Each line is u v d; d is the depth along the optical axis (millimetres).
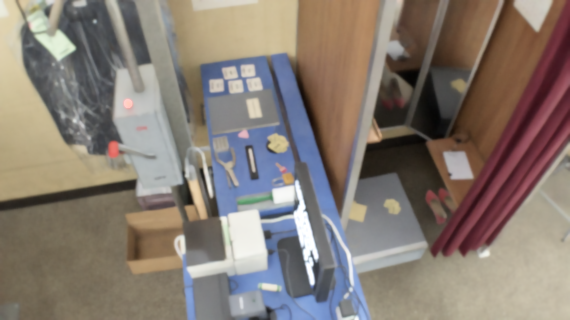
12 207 2648
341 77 1442
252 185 1683
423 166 2882
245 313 1204
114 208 2675
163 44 960
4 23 1685
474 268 2446
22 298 2307
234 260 1377
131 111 1026
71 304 2300
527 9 1770
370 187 2578
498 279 2402
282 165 1740
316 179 1701
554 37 1197
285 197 1599
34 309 2272
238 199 1642
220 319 1277
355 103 1339
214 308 1296
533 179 1788
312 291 1419
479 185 1750
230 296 1232
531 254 2492
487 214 1984
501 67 2046
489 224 2097
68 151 2374
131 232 2476
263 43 2084
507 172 1661
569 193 2752
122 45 947
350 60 1315
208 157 2675
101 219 2627
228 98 1936
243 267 1418
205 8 1863
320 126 1884
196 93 2247
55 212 2650
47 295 2325
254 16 1953
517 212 2107
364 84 1226
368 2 1082
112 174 2611
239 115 1876
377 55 1090
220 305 1302
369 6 1080
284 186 1681
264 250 1365
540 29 1720
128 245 2372
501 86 2074
